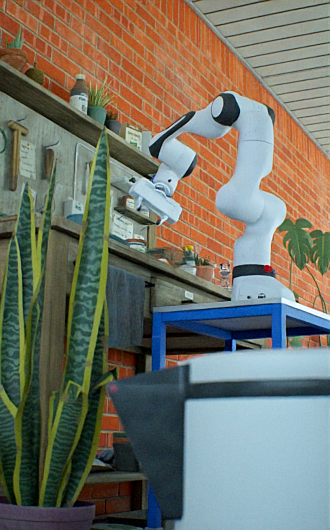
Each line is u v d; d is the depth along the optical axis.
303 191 5.869
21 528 1.318
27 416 1.378
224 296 2.812
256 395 0.648
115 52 3.498
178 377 0.719
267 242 2.345
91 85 3.289
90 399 1.530
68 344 1.496
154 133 3.769
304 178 5.926
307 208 5.921
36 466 1.403
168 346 3.224
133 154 3.285
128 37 3.621
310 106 5.598
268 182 5.172
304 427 0.627
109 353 3.229
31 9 2.938
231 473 0.646
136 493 3.270
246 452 0.642
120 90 3.513
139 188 2.780
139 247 2.324
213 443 0.667
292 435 0.628
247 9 4.320
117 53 3.514
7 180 2.671
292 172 5.666
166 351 3.322
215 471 0.659
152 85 3.797
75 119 2.930
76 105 2.981
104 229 1.523
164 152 2.801
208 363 0.688
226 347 2.581
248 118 2.414
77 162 3.074
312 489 0.614
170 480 0.697
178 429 0.708
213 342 3.054
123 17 3.594
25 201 1.711
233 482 0.643
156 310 2.241
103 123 3.098
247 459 0.640
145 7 3.807
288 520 0.613
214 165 4.388
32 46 2.928
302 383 0.636
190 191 4.072
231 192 2.314
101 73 3.373
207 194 4.267
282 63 4.958
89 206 1.537
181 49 4.140
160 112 3.854
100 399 1.537
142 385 0.716
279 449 0.629
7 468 1.442
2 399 1.518
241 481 0.639
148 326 2.655
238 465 0.644
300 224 4.702
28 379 1.397
